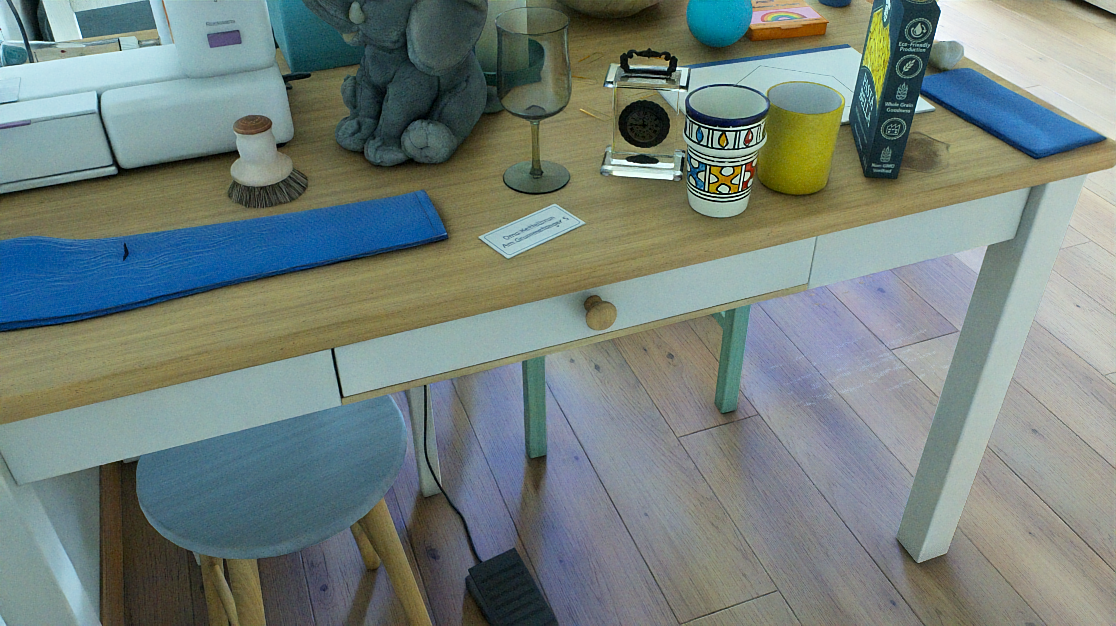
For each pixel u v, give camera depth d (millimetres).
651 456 1762
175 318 870
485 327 977
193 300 892
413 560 1581
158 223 997
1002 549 1591
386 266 933
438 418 1844
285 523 1067
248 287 907
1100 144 1119
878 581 1542
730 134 929
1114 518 1640
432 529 1631
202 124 1067
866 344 2011
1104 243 2303
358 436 1173
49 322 862
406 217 980
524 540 1612
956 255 2268
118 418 886
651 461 1752
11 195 1044
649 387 1910
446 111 1074
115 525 1618
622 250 952
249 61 1081
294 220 979
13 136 1004
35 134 1011
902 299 2133
